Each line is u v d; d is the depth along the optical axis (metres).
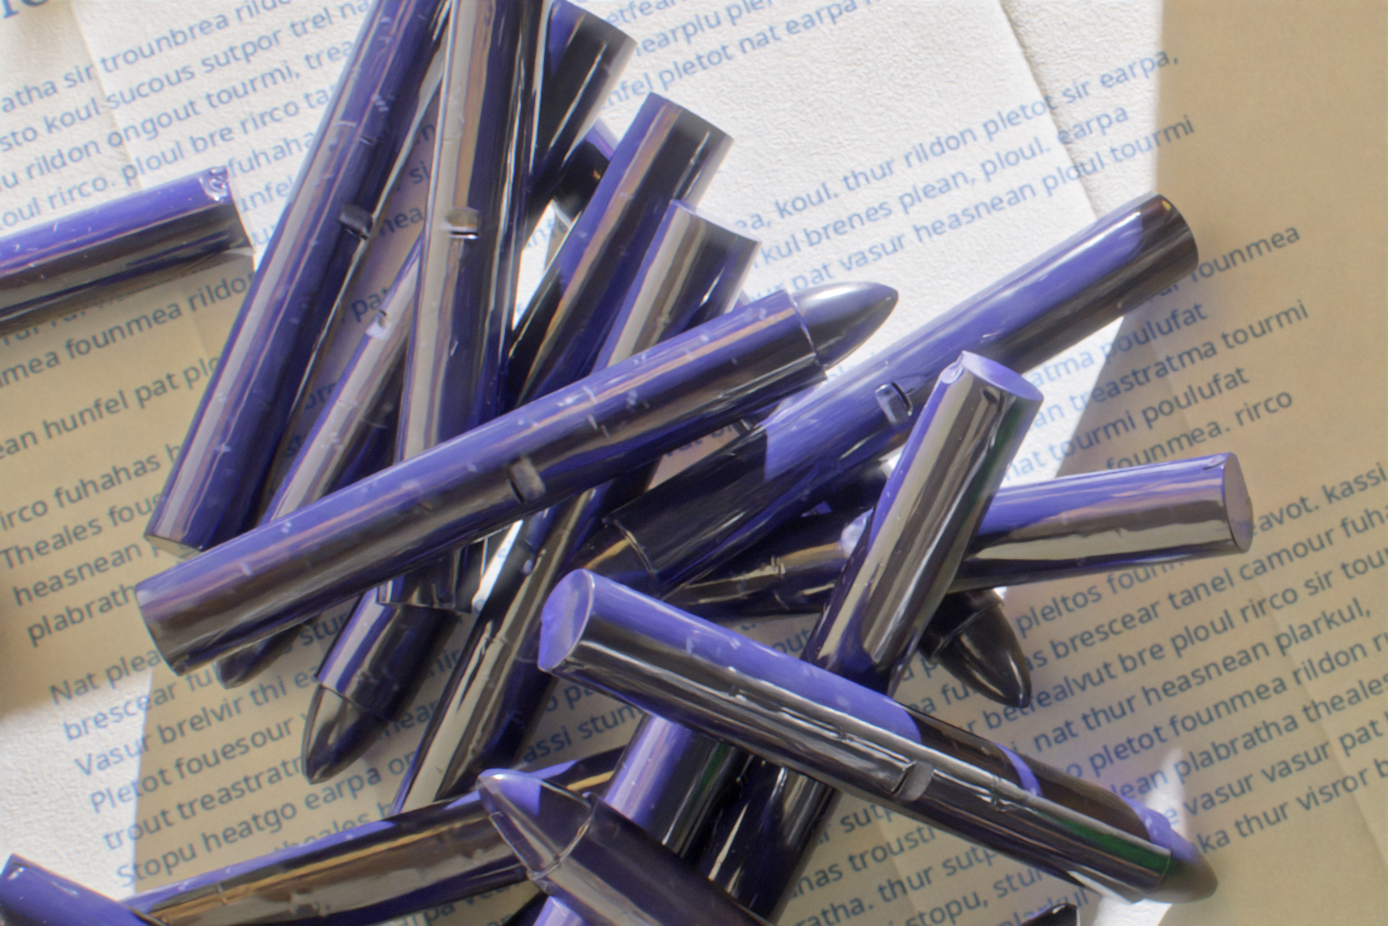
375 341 0.470
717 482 0.455
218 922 0.448
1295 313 0.490
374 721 0.467
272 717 0.475
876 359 0.467
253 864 0.451
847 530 0.460
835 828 0.473
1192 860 0.464
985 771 0.447
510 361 0.467
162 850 0.471
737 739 0.433
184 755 0.474
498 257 0.459
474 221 0.458
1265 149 0.495
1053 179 0.494
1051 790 0.452
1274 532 0.483
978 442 0.442
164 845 0.471
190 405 0.485
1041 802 0.451
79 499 0.481
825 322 0.447
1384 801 0.474
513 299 0.462
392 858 0.449
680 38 0.498
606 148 0.483
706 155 0.470
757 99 0.496
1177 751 0.476
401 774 0.473
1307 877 0.472
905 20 0.499
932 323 0.471
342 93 0.484
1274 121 0.496
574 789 0.451
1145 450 0.485
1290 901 0.471
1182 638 0.479
